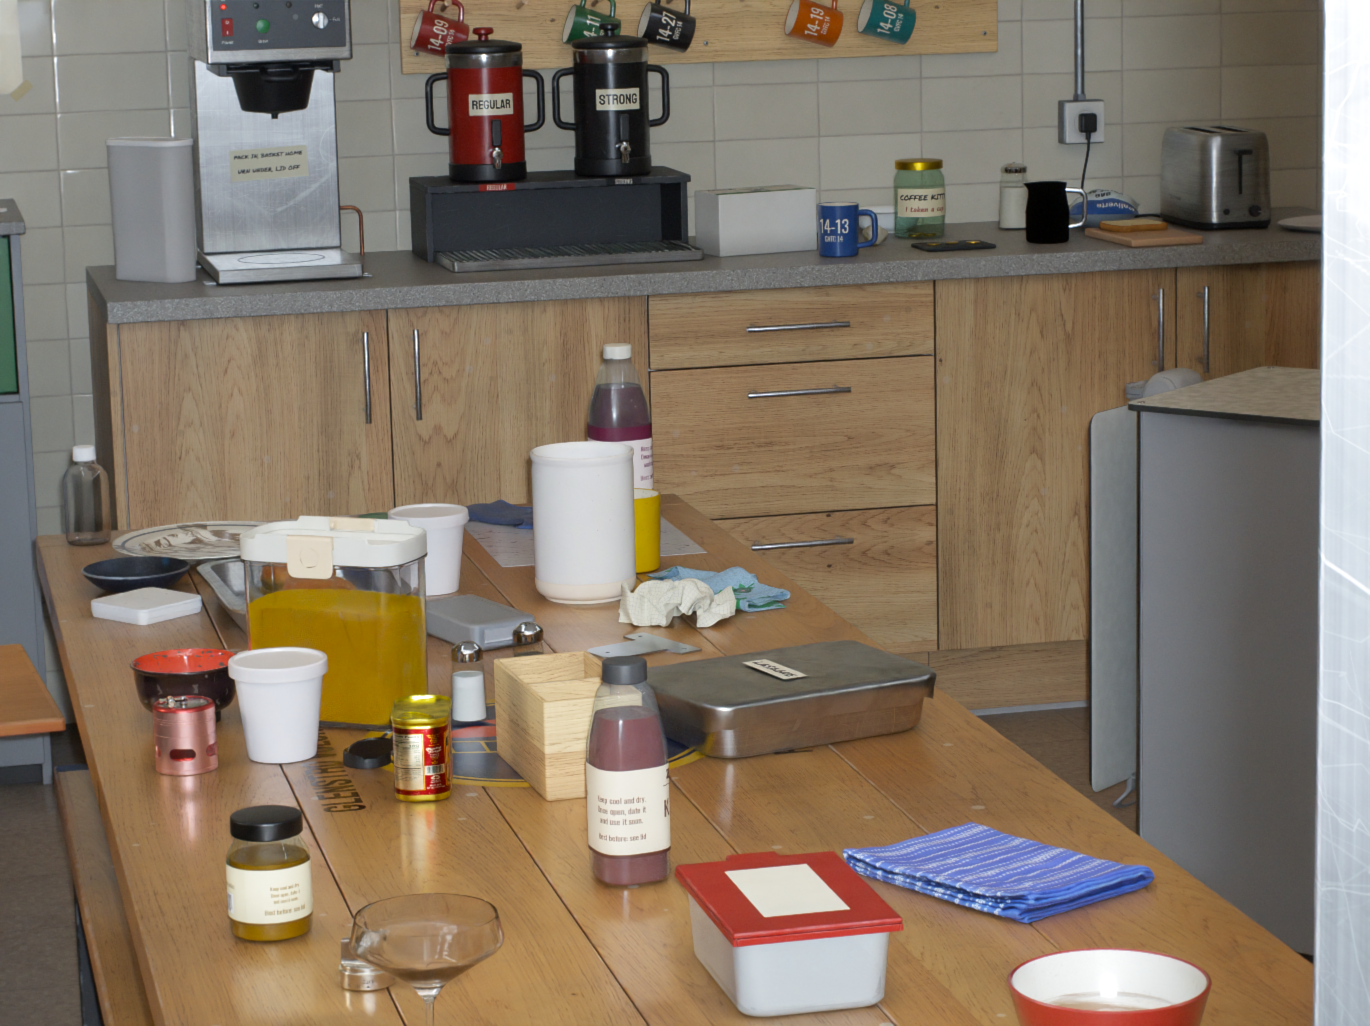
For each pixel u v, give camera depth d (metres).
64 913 5.543
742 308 6.372
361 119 6.732
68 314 6.668
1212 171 6.747
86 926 4.006
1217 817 4.944
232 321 6.157
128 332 6.118
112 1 6.581
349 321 6.206
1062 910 2.908
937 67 6.984
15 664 4.968
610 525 4.176
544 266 6.405
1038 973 2.583
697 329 6.359
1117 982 2.599
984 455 6.533
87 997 4.673
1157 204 7.146
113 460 6.166
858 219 6.477
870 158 6.985
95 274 6.504
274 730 3.458
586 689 3.397
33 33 6.558
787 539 6.472
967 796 3.283
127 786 3.396
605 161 6.590
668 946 2.846
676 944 2.851
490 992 2.739
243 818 2.880
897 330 6.450
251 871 2.865
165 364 6.143
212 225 6.518
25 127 6.585
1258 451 4.806
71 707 6.804
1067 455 6.573
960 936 2.852
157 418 6.157
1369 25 0.397
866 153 6.982
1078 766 6.293
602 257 6.427
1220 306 6.592
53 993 5.140
